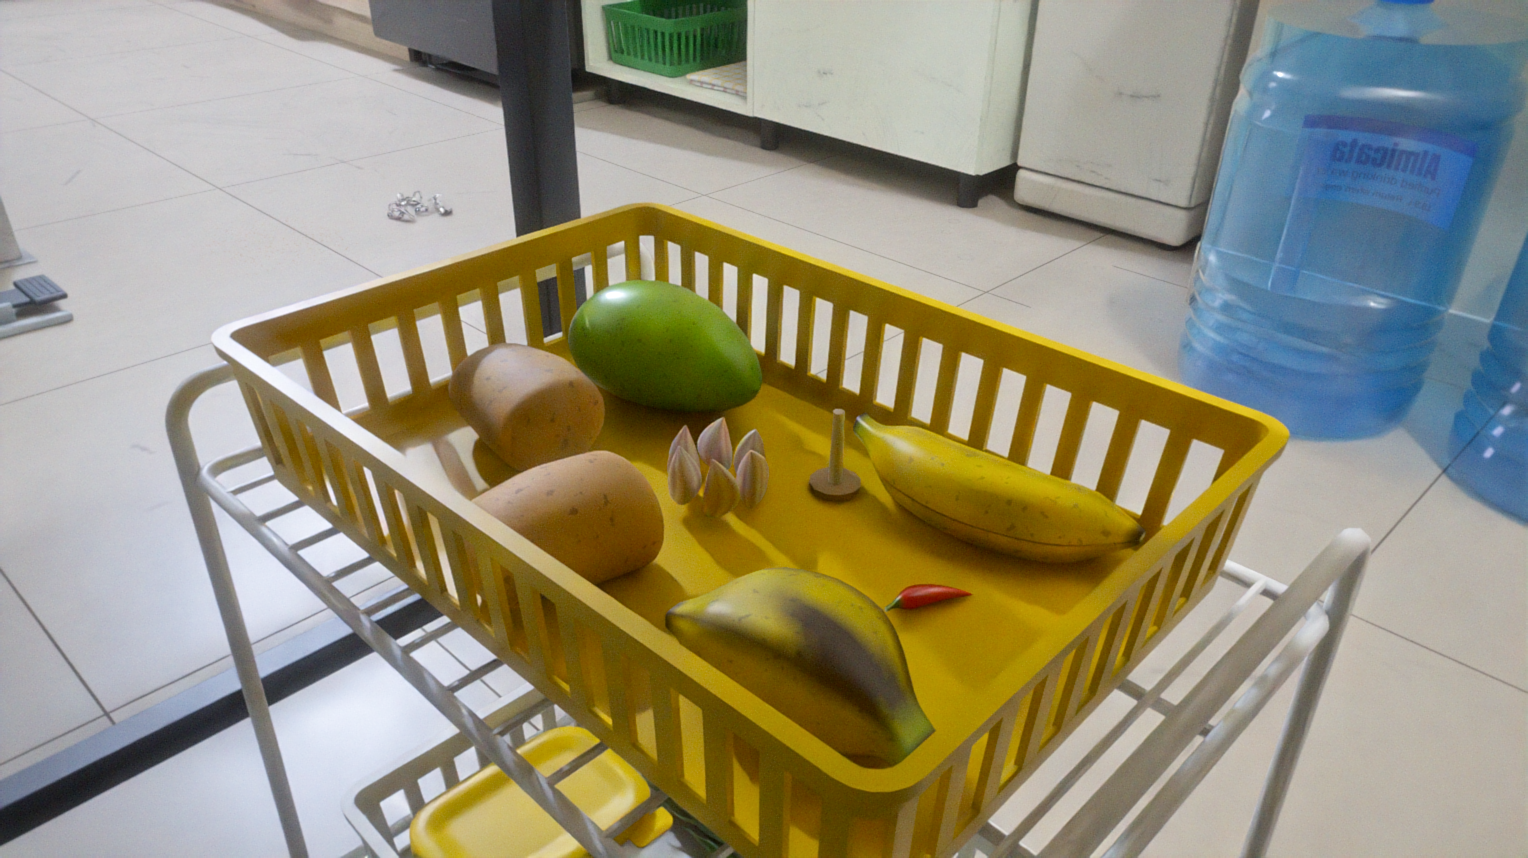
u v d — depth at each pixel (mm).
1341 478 1206
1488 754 869
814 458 532
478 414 507
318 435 439
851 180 2072
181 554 1063
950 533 473
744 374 529
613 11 2401
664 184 2037
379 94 2559
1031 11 1809
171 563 1051
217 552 547
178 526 1102
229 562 1053
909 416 542
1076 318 1554
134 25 3153
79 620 981
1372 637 983
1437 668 951
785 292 1619
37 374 1370
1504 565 1077
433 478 382
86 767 626
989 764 324
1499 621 1005
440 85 2642
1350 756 864
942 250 1771
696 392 533
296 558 466
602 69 2451
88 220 1827
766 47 2092
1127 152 1750
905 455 481
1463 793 835
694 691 302
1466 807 824
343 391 1344
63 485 1162
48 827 792
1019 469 465
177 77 2655
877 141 1986
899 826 286
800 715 359
